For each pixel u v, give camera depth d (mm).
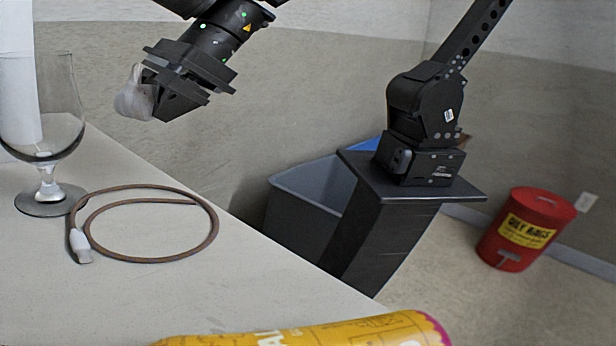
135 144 761
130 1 620
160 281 227
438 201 353
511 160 1173
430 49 1437
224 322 185
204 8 311
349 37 1046
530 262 905
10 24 365
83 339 170
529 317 702
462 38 336
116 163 436
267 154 1042
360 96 1241
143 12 643
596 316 596
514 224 952
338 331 123
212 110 840
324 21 942
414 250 1215
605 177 803
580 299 696
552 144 1003
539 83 1022
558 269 888
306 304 196
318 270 231
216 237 282
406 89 368
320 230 788
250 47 823
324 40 975
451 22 1307
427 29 1421
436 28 1380
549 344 567
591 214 845
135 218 312
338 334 121
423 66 366
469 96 1317
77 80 632
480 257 1086
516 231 938
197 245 271
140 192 362
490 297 850
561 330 600
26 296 204
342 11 974
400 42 1288
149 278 230
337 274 494
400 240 431
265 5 795
